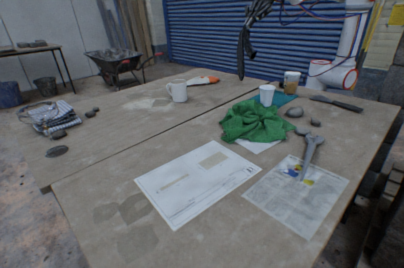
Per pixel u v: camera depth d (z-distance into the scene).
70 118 0.883
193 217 0.482
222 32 3.961
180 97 1.062
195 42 4.535
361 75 2.699
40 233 1.310
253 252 0.409
